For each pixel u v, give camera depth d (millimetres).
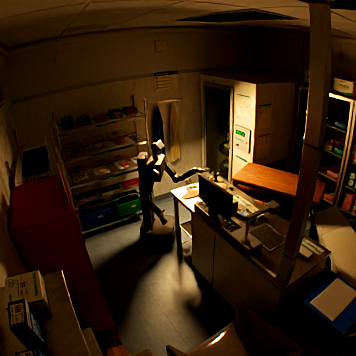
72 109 3283
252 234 2313
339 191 3168
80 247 1619
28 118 3018
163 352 2163
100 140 3654
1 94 2290
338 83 2825
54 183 1825
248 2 1432
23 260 1439
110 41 3155
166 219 3679
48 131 3227
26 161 2106
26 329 537
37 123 3108
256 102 3142
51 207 1545
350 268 1958
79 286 1730
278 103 3340
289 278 1730
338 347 1915
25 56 2681
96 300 1858
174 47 3623
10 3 766
